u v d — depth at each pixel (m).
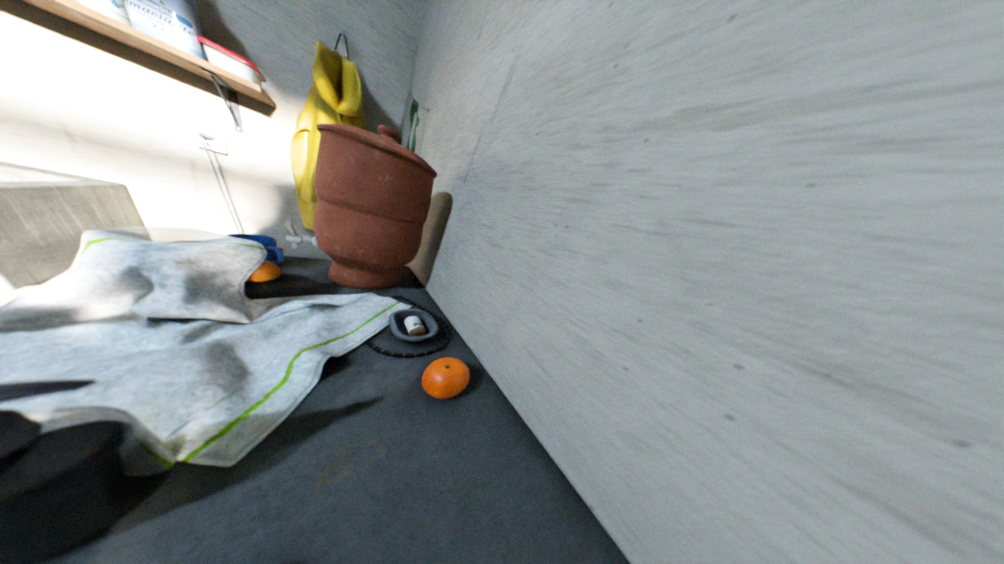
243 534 0.143
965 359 0.092
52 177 0.638
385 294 0.543
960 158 0.095
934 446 0.096
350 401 0.252
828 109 0.121
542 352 0.280
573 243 0.250
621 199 0.209
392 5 0.794
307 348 0.276
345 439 0.213
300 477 0.178
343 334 0.348
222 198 0.899
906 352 0.102
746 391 0.141
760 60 0.142
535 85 0.313
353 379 0.281
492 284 0.378
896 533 0.102
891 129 0.107
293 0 0.689
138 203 0.799
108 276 0.227
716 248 0.155
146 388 0.181
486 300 0.391
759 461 0.135
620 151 0.212
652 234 0.187
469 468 0.221
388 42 0.848
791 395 0.127
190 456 0.169
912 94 0.103
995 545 0.087
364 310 0.436
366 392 0.269
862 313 0.111
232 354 0.255
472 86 0.473
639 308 0.192
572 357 0.244
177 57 0.576
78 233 0.628
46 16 0.537
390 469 0.201
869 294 0.109
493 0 0.418
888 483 0.104
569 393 0.245
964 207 0.094
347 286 0.518
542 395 0.277
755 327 0.139
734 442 0.144
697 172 0.165
